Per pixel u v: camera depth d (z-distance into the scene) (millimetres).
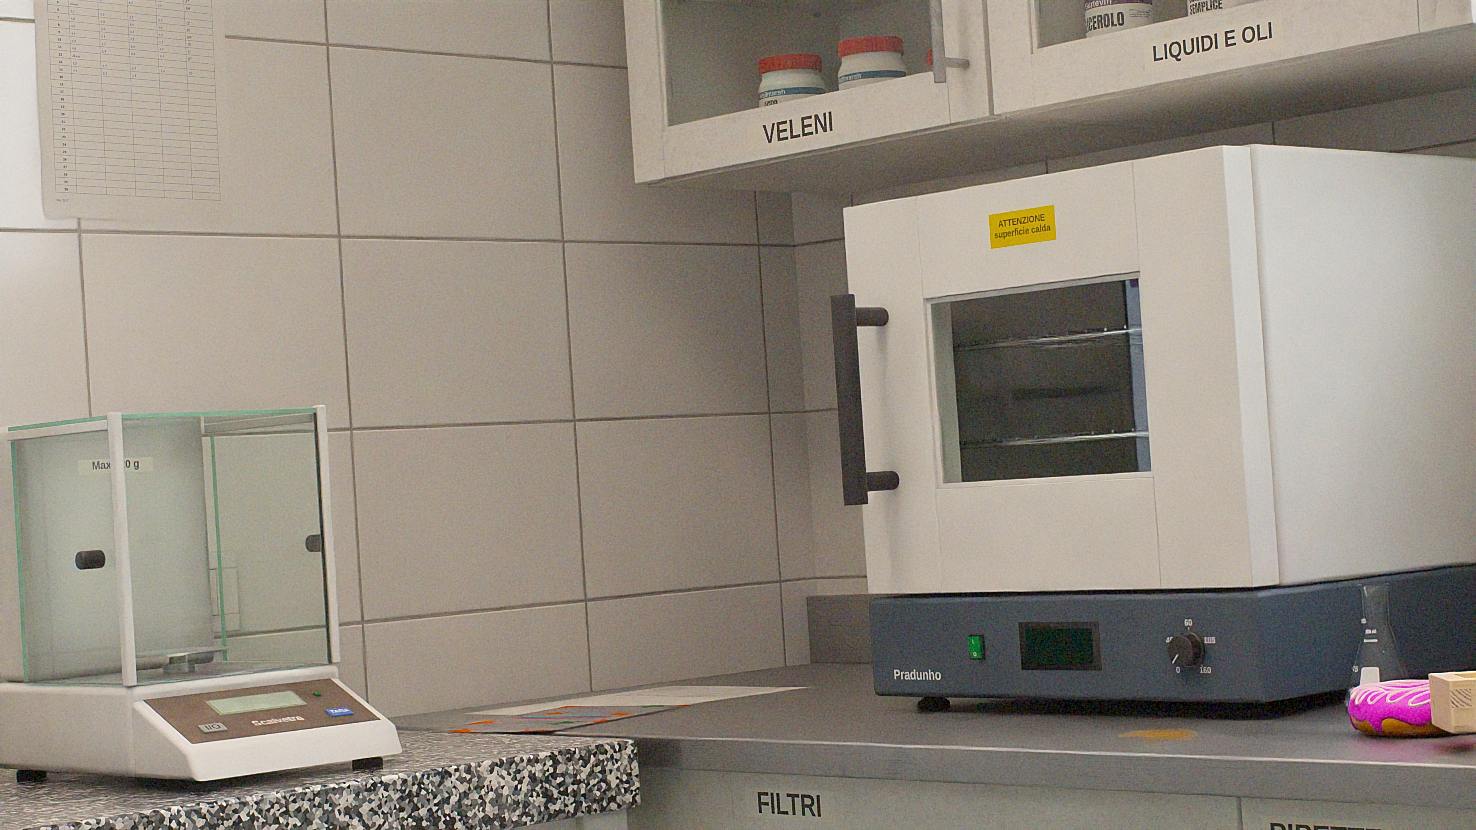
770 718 2512
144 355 2651
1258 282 2226
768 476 3214
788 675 3056
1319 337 2275
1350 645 2277
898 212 2469
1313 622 2243
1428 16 2235
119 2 2656
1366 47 2301
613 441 3053
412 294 2876
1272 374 2228
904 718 2424
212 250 2711
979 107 2595
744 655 3170
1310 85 2502
